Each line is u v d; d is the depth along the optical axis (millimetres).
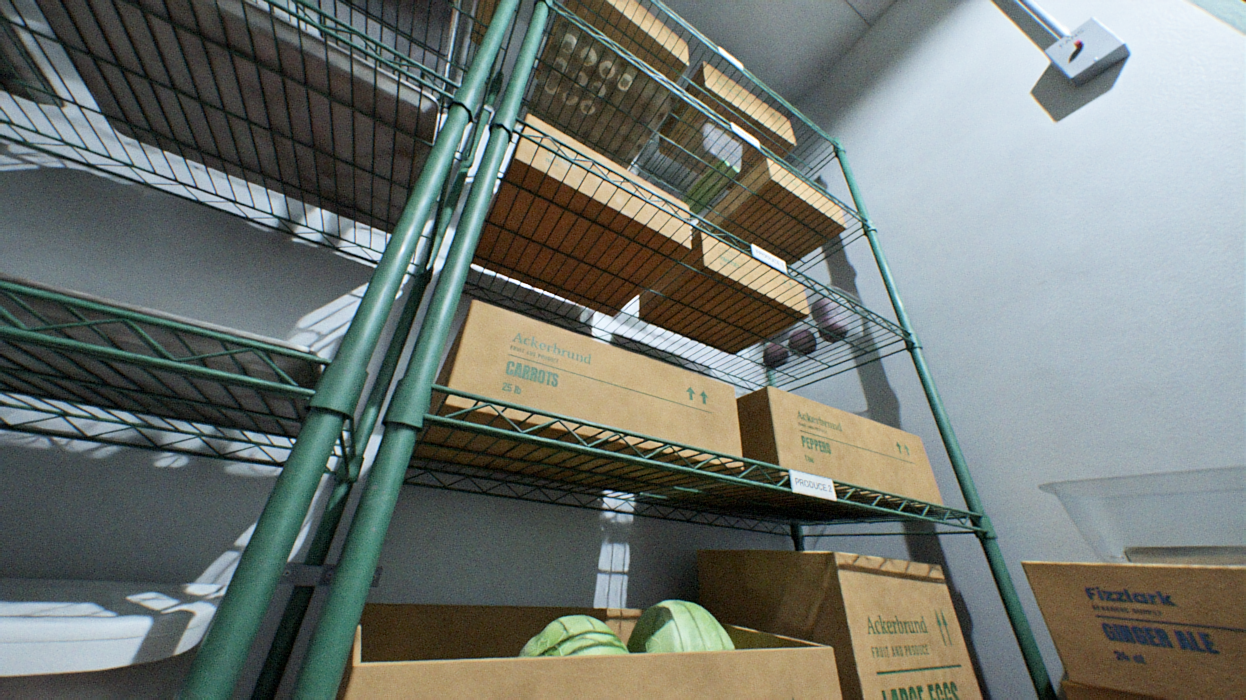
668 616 570
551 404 447
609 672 346
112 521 508
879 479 695
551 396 451
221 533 551
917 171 1123
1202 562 475
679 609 584
